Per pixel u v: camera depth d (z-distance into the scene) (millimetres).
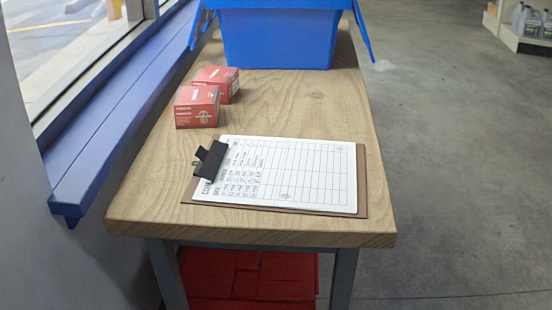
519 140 2226
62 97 889
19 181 575
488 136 2259
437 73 2986
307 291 958
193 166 827
